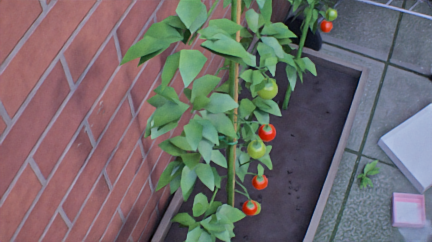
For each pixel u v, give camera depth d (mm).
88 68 755
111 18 770
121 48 835
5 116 599
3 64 564
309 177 1417
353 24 2095
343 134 1447
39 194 732
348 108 1532
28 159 676
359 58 2003
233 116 897
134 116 978
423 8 2147
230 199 1145
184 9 575
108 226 1028
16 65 588
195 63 554
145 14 877
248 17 899
